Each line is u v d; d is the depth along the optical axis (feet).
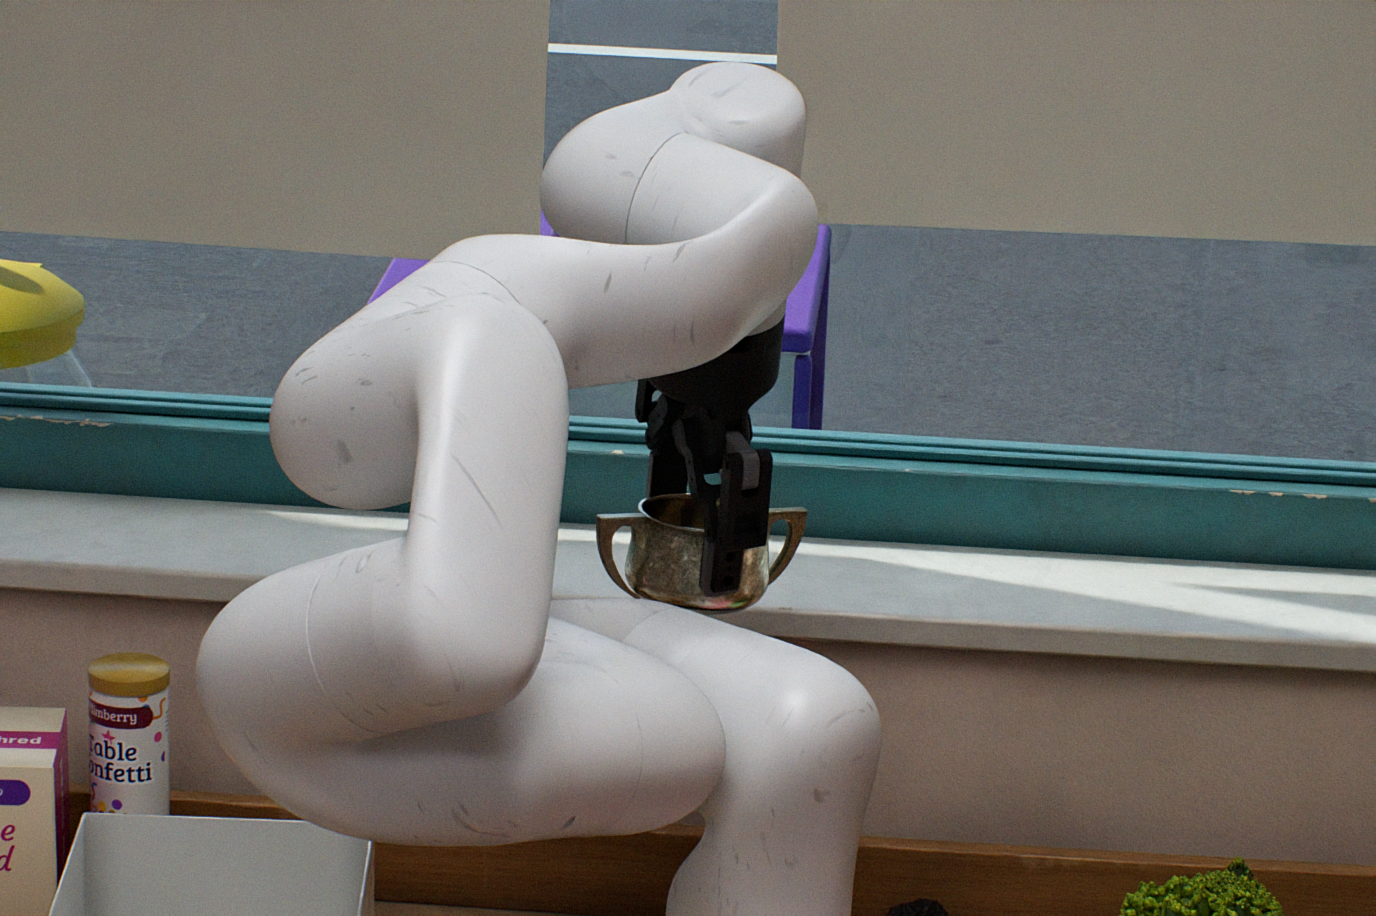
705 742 6.413
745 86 6.924
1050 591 8.320
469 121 8.516
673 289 6.442
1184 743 8.217
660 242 6.682
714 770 6.444
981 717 8.234
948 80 8.412
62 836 8.008
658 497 7.509
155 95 8.552
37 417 8.684
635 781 6.293
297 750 6.017
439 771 6.079
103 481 8.705
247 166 8.581
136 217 8.632
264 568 8.270
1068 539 8.576
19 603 8.326
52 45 8.537
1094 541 8.572
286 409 6.103
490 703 5.819
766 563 7.424
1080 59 8.378
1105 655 8.136
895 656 8.211
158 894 7.734
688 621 6.804
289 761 6.030
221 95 8.541
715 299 6.494
